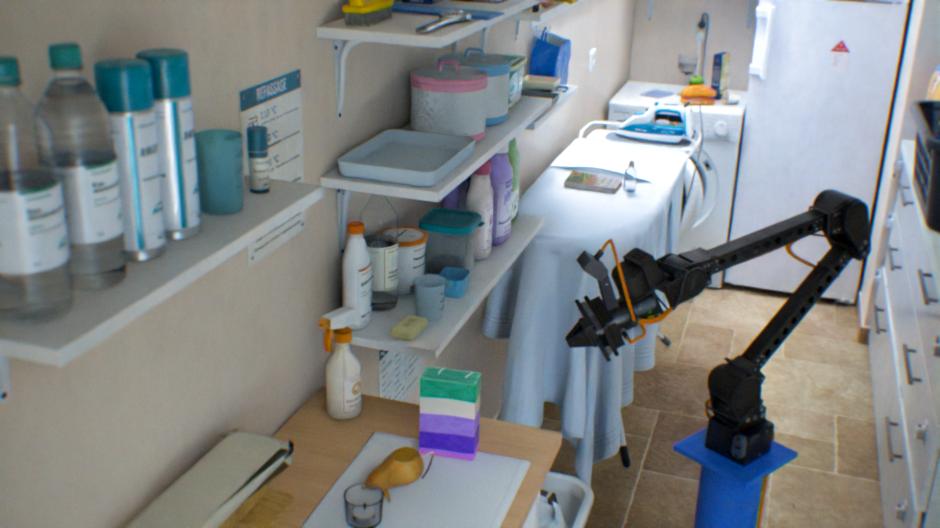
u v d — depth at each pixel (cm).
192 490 149.9
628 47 514.4
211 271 160.7
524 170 344.5
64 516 134.0
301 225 188.3
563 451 348.1
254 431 182.3
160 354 150.2
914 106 330.2
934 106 338.6
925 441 263.1
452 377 176.9
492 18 198.0
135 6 133.4
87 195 111.6
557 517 259.9
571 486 281.1
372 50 208.8
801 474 339.3
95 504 140.1
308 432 187.7
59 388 129.4
